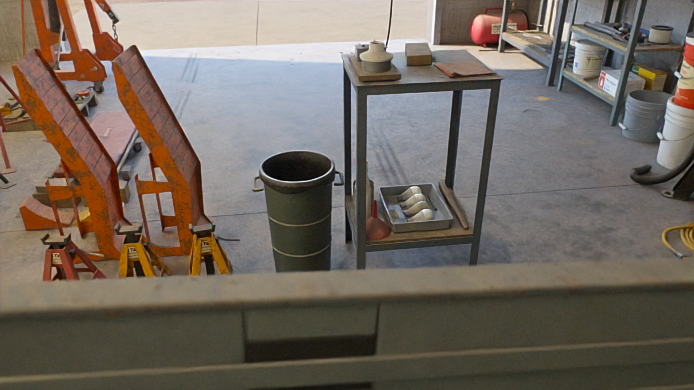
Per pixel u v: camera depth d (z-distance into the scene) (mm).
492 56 5311
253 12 7423
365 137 1856
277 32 6329
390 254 2412
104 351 553
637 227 2586
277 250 2152
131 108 2061
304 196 1984
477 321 601
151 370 567
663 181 2854
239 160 3282
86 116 3963
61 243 2033
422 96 4284
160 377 570
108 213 2276
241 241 2513
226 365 579
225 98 4287
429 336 602
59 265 2064
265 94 4364
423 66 1949
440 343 609
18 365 547
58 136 2085
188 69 5014
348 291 563
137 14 7377
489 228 2591
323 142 3508
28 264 2372
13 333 529
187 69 5014
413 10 7440
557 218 2664
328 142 3507
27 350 540
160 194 2917
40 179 3086
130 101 2047
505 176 3064
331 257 2396
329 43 5838
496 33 5497
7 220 2697
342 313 571
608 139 3507
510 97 4244
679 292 622
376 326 588
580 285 594
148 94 2188
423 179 3041
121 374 562
